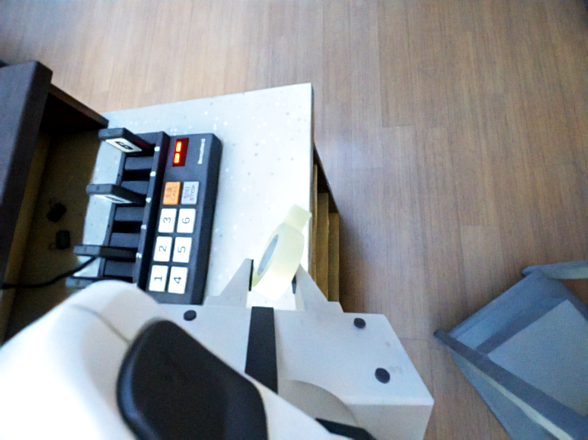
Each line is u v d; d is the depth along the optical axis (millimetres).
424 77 1383
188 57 1814
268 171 478
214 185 485
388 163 1338
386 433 107
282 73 1602
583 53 1223
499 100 1270
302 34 1624
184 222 450
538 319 864
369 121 1407
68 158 608
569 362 824
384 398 103
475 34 1364
